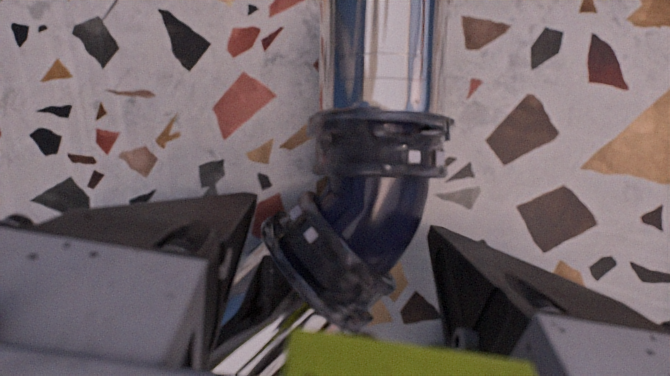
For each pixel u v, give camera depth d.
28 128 0.162
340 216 0.120
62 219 0.078
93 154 0.161
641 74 0.150
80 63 0.160
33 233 0.066
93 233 0.074
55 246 0.064
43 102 0.161
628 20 0.149
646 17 0.149
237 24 0.157
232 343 0.117
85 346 0.051
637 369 0.067
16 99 0.162
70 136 0.161
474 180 0.154
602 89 0.151
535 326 0.073
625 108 0.150
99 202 0.161
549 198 0.153
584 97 0.151
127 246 0.071
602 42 0.150
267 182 0.158
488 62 0.152
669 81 0.149
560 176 0.152
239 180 0.158
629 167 0.151
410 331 0.157
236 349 0.117
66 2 0.160
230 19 0.157
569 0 0.150
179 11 0.158
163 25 0.158
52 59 0.161
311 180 0.157
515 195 0.153
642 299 0.152
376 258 0.120
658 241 0.151
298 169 0.157
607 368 0.065
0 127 0.163
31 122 0.162
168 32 0.158
